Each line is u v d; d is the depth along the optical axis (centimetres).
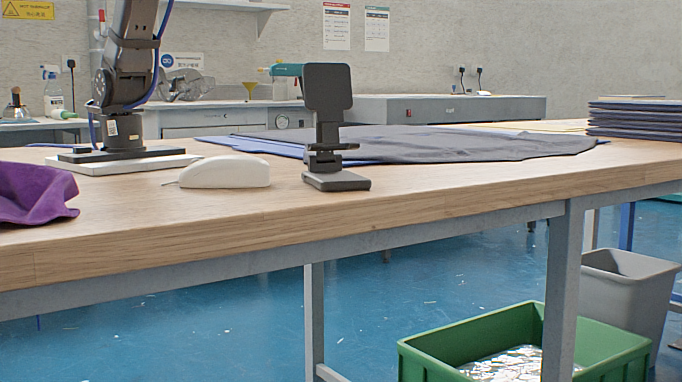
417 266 331.4
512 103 375.5
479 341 193.9
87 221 57.8
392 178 84.5
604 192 105.3
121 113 95.9
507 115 374.4
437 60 458.3
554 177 88.6
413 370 171.0
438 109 341.3
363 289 294.1
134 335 238.8
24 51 301.9
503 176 86.4
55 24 308.3
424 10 444.6
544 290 291.7
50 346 227.5
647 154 114.7
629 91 610.0
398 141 123.1
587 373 154.9
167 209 63.4
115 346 228.4
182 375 205.8
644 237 392.7
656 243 377.5
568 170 92.6
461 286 298.2
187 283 64.0
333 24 402.1
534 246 371.8
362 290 292.7
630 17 594.2
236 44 366.1
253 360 217.6
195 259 58.8
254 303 275.0
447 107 345.0
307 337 171.8
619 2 580.4
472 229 87.5
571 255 100.6
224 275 66.3
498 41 492.6
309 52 395.3
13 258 49.5
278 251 69.7
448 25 459.8
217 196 70.9
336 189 73.6
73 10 312.2
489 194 81.1
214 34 357.4
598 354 187.7
